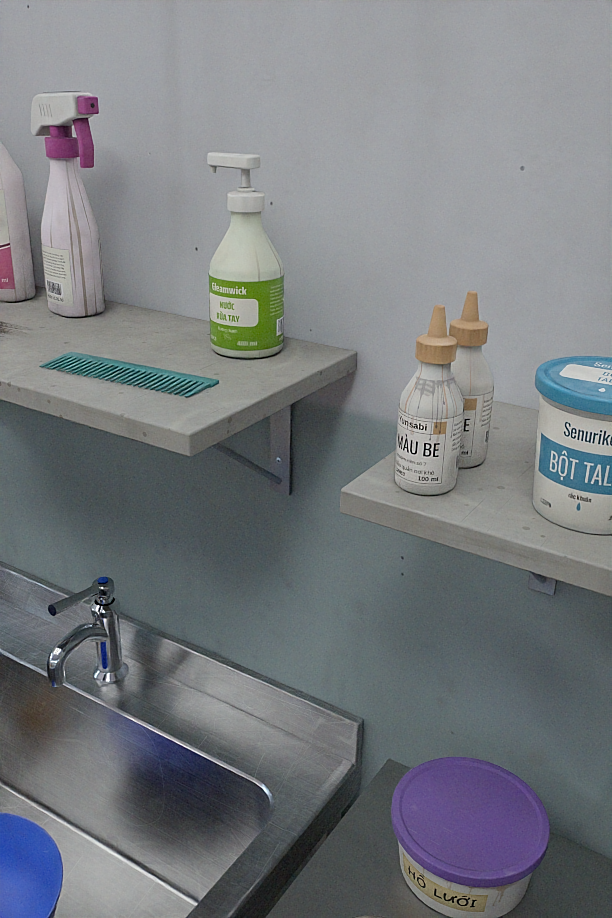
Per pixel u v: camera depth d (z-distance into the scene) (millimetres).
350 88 780
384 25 745
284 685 1078
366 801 951
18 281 995
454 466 615
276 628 1062
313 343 881
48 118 886
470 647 914
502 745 934
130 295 1009
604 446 543
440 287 797
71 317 950
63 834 1243
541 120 701
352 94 781
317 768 1036
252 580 1057
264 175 858
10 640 1251
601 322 729
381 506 613
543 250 735
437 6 716
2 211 959
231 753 1055
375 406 878
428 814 848
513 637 881
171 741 1080
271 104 828
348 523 947
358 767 1048
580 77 676
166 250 957
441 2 713
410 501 612
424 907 834
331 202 828
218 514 1050
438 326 584
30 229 1062
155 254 968
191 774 1077
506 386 794
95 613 1130
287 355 844
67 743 1205
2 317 947
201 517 1068
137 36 884
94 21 907
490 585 875
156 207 945
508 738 926
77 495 1185
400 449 616
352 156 801
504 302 769
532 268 745
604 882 863
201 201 910
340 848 894
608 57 661
